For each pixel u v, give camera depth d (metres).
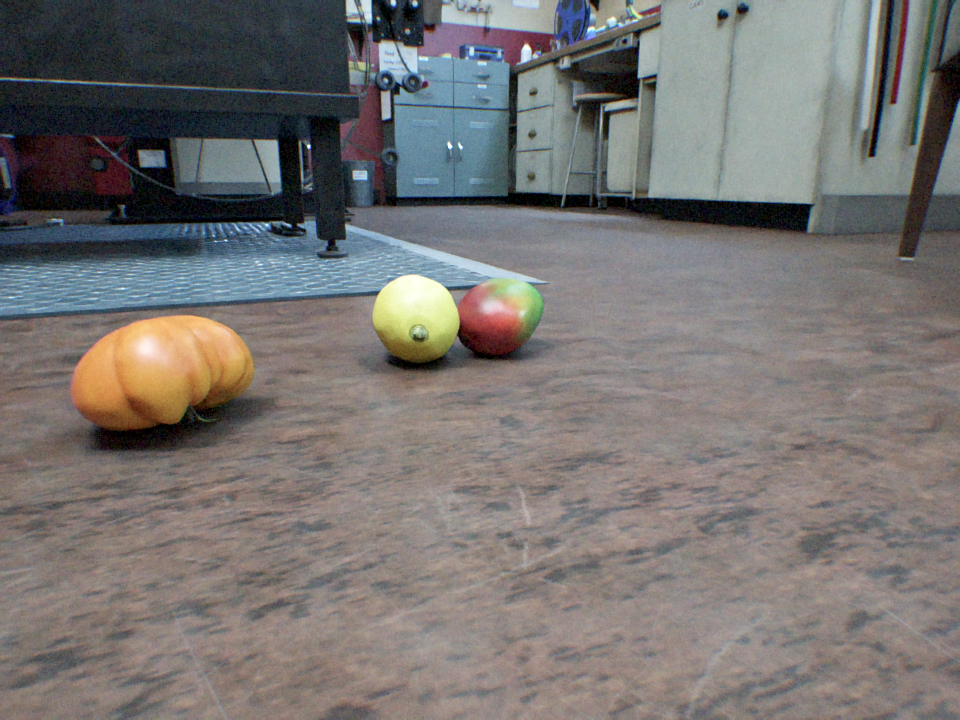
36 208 3.618
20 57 0.942
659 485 0.322
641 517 0.291
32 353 0.566
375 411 0.425
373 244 1.503
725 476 0.332
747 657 0.205
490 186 4.352
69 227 2.074
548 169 3.964
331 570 0.250
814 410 0.430
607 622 0.221
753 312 0.758
